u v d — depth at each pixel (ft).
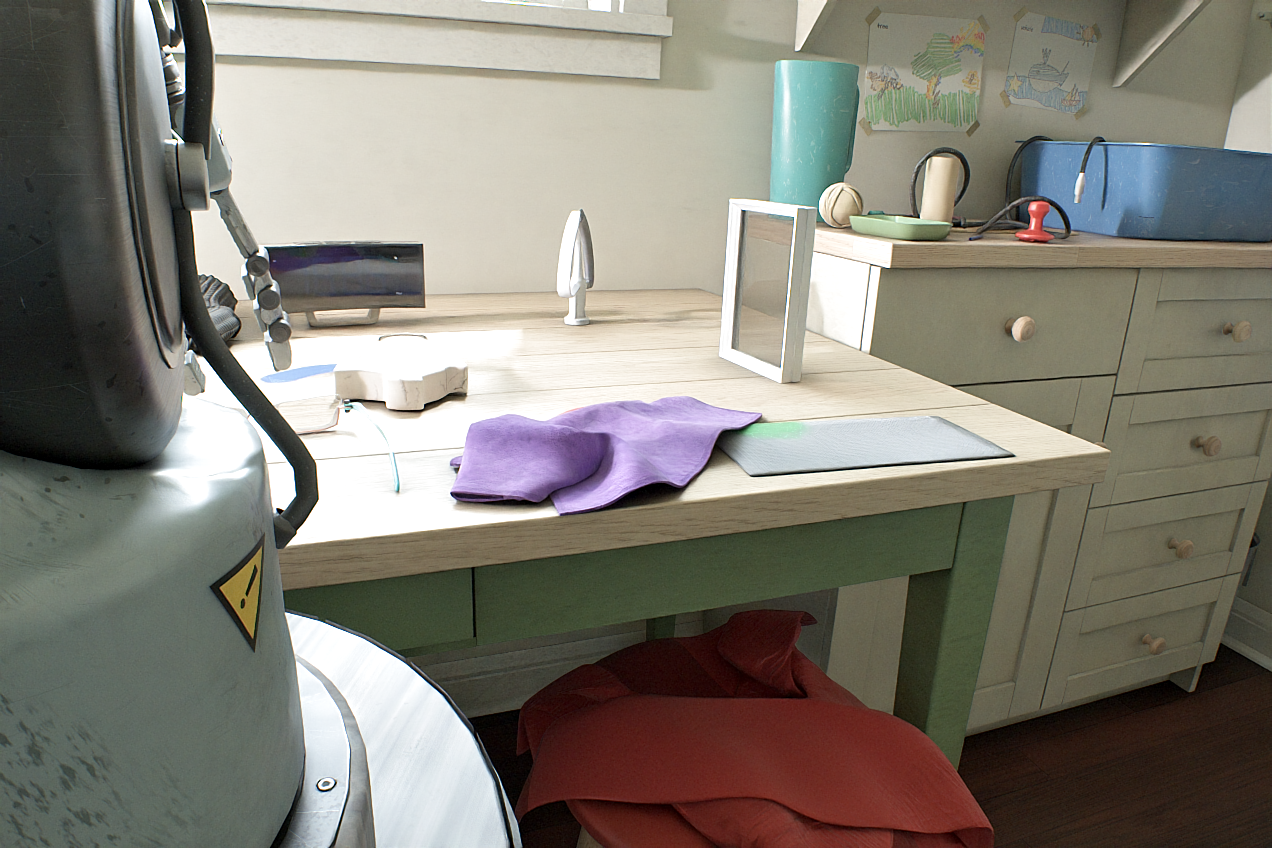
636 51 3.926
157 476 0.550
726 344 2.937
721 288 4.511
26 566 0.450
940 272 3.364
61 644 0.447
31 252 0.401
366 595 1.680
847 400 2.478
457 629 1.776
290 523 0.693
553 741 2.353
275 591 0.665
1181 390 4.121
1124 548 4.369
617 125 4.047
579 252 3.334
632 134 4.086
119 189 0.435
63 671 0.450
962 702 2.450
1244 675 5.303
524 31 3.729
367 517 1.583
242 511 0.587
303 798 0.708
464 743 0.983
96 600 0.462
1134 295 3.791
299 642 1.168
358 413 2.189
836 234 3.509
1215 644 4.940
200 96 0.573
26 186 0.390
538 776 2.273
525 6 3.646
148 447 0.545
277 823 0.648
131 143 0.471
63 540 0.475
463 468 1.710
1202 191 4.005
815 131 3.907
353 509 1.615
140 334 0.472
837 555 2.105
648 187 4.198
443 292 4.009
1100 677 4.613
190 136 0.581
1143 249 3.630
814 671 2.502
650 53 3.952
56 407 0.458
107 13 0.435
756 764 2.143
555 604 1.863
